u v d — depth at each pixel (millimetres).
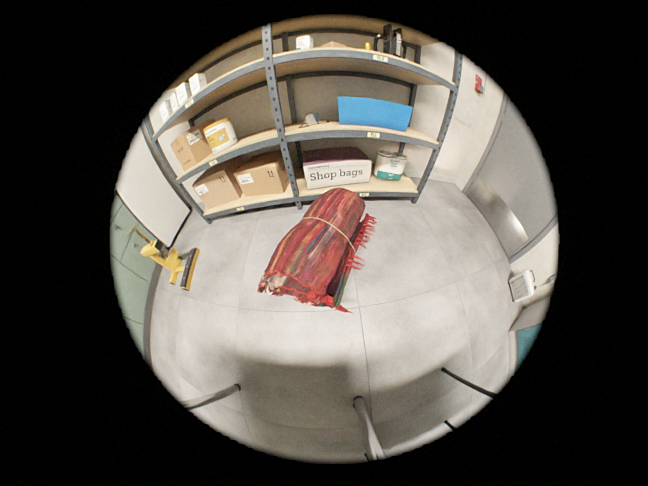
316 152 785
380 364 368
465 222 792
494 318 345
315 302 462
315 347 424
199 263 631
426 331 422
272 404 242
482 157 651
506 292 403
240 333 430
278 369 356
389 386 301
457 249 653
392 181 858
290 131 466
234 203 776
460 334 370
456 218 815
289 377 339
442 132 425
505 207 544
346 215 474
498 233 660
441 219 805
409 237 719
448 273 571
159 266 543
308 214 484
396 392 276
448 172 1064
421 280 567
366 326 470
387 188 802
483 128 478
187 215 969
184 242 740
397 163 734
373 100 387
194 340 346
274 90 282
